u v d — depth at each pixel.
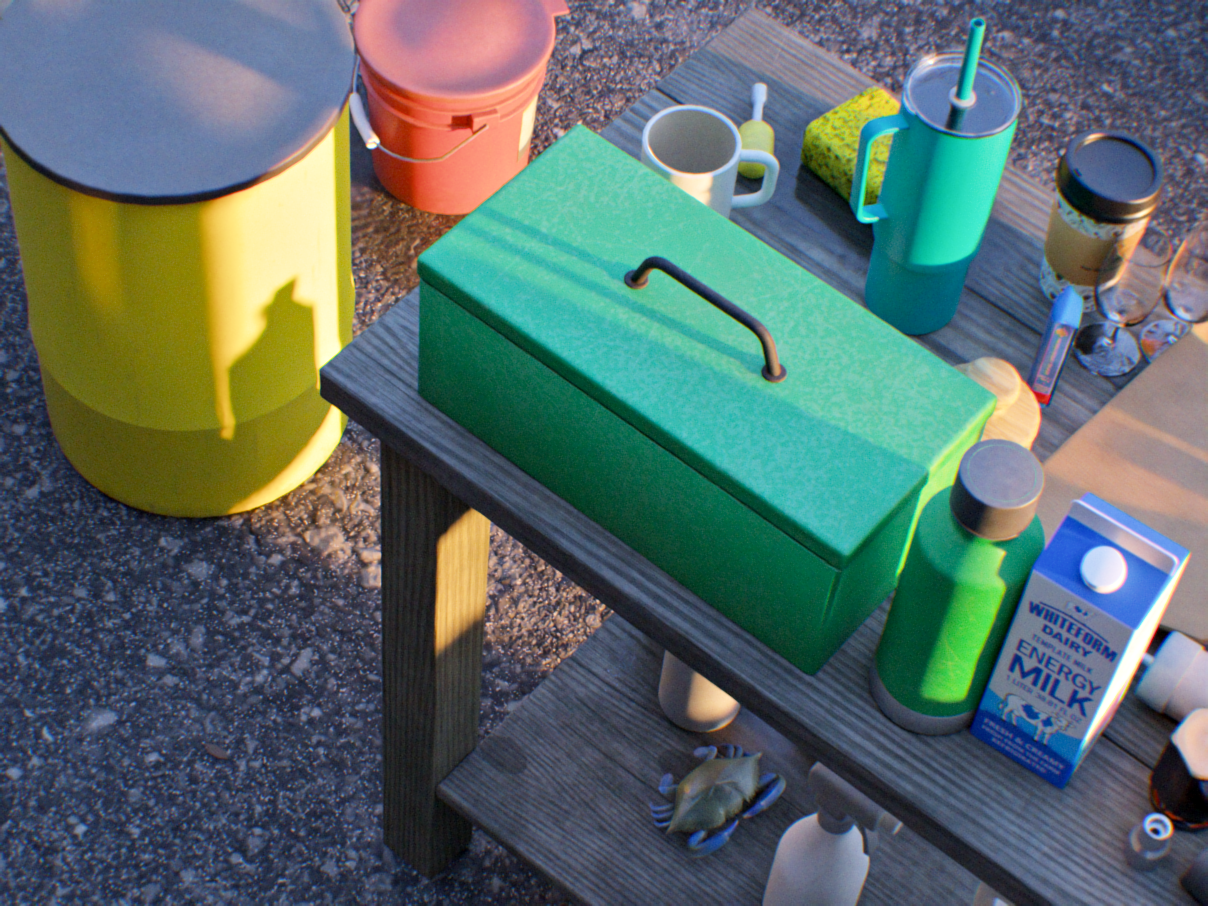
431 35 3.096
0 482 2.984
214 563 2.931
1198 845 1.827
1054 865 1.814
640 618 1.944
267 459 2.898
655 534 1.917
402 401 2.030
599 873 2.481
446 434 2.013
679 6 3.493
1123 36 3.504
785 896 2.376
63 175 2.486
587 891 2.469
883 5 3.514
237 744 2.796
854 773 1.871
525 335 1.862
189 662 2.853
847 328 1.875
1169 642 1.860
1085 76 3.453
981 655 1.781
